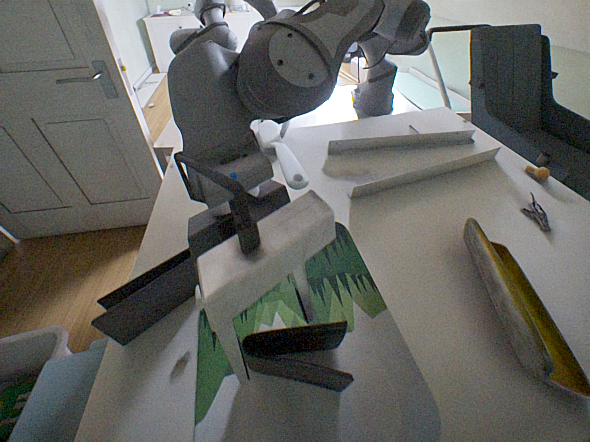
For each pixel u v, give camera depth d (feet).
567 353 0.711
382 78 2.614
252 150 0.694
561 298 0.874
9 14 1.976
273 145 1.390
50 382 1.446
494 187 1.355
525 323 0.671
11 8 1.956
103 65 2.308
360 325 0.827
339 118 2.812
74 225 3.461
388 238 1.112
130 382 0.708
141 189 3.307
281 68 0.565
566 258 0.999
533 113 2.954
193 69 0.780
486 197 1.297
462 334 0.796
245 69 0.611
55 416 1.326
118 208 3.412
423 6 1.403
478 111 2.785
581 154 2.553
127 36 7.674
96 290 2.895
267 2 2.369
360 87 3.051
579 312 0.834
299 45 0.598
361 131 1.881
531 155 2.257
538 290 0.900
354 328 0.820
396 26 1.486
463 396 0.672
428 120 1.993
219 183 0.409
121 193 3.271
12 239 3.459
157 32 8.606
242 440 0.612
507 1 3.768
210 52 0.843
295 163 1.040
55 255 3.265
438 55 6.565
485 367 0.723
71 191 3.103
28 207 3.160
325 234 0.441
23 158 2.731
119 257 3.257
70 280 2.989
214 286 0.336
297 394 0.684
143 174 3.141
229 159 0.648
